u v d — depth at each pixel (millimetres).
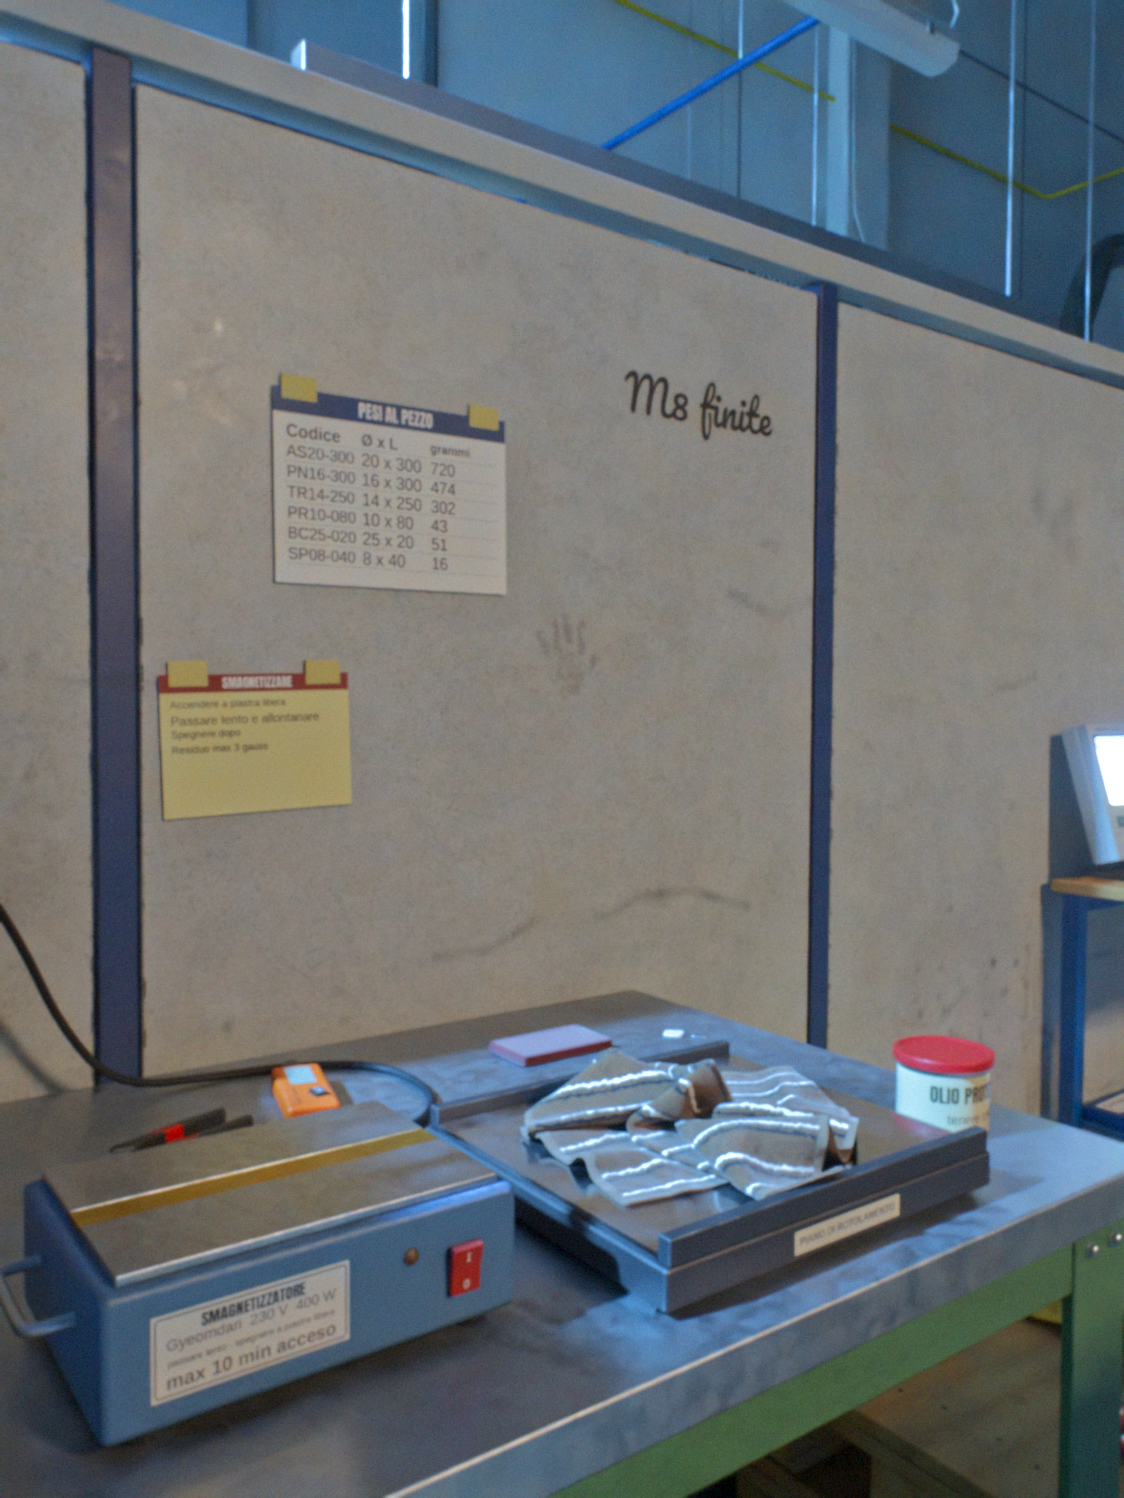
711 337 1618
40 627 1120
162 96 1171
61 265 1121
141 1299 589
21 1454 592
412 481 1346
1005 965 2084
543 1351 689
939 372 1918
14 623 1107
